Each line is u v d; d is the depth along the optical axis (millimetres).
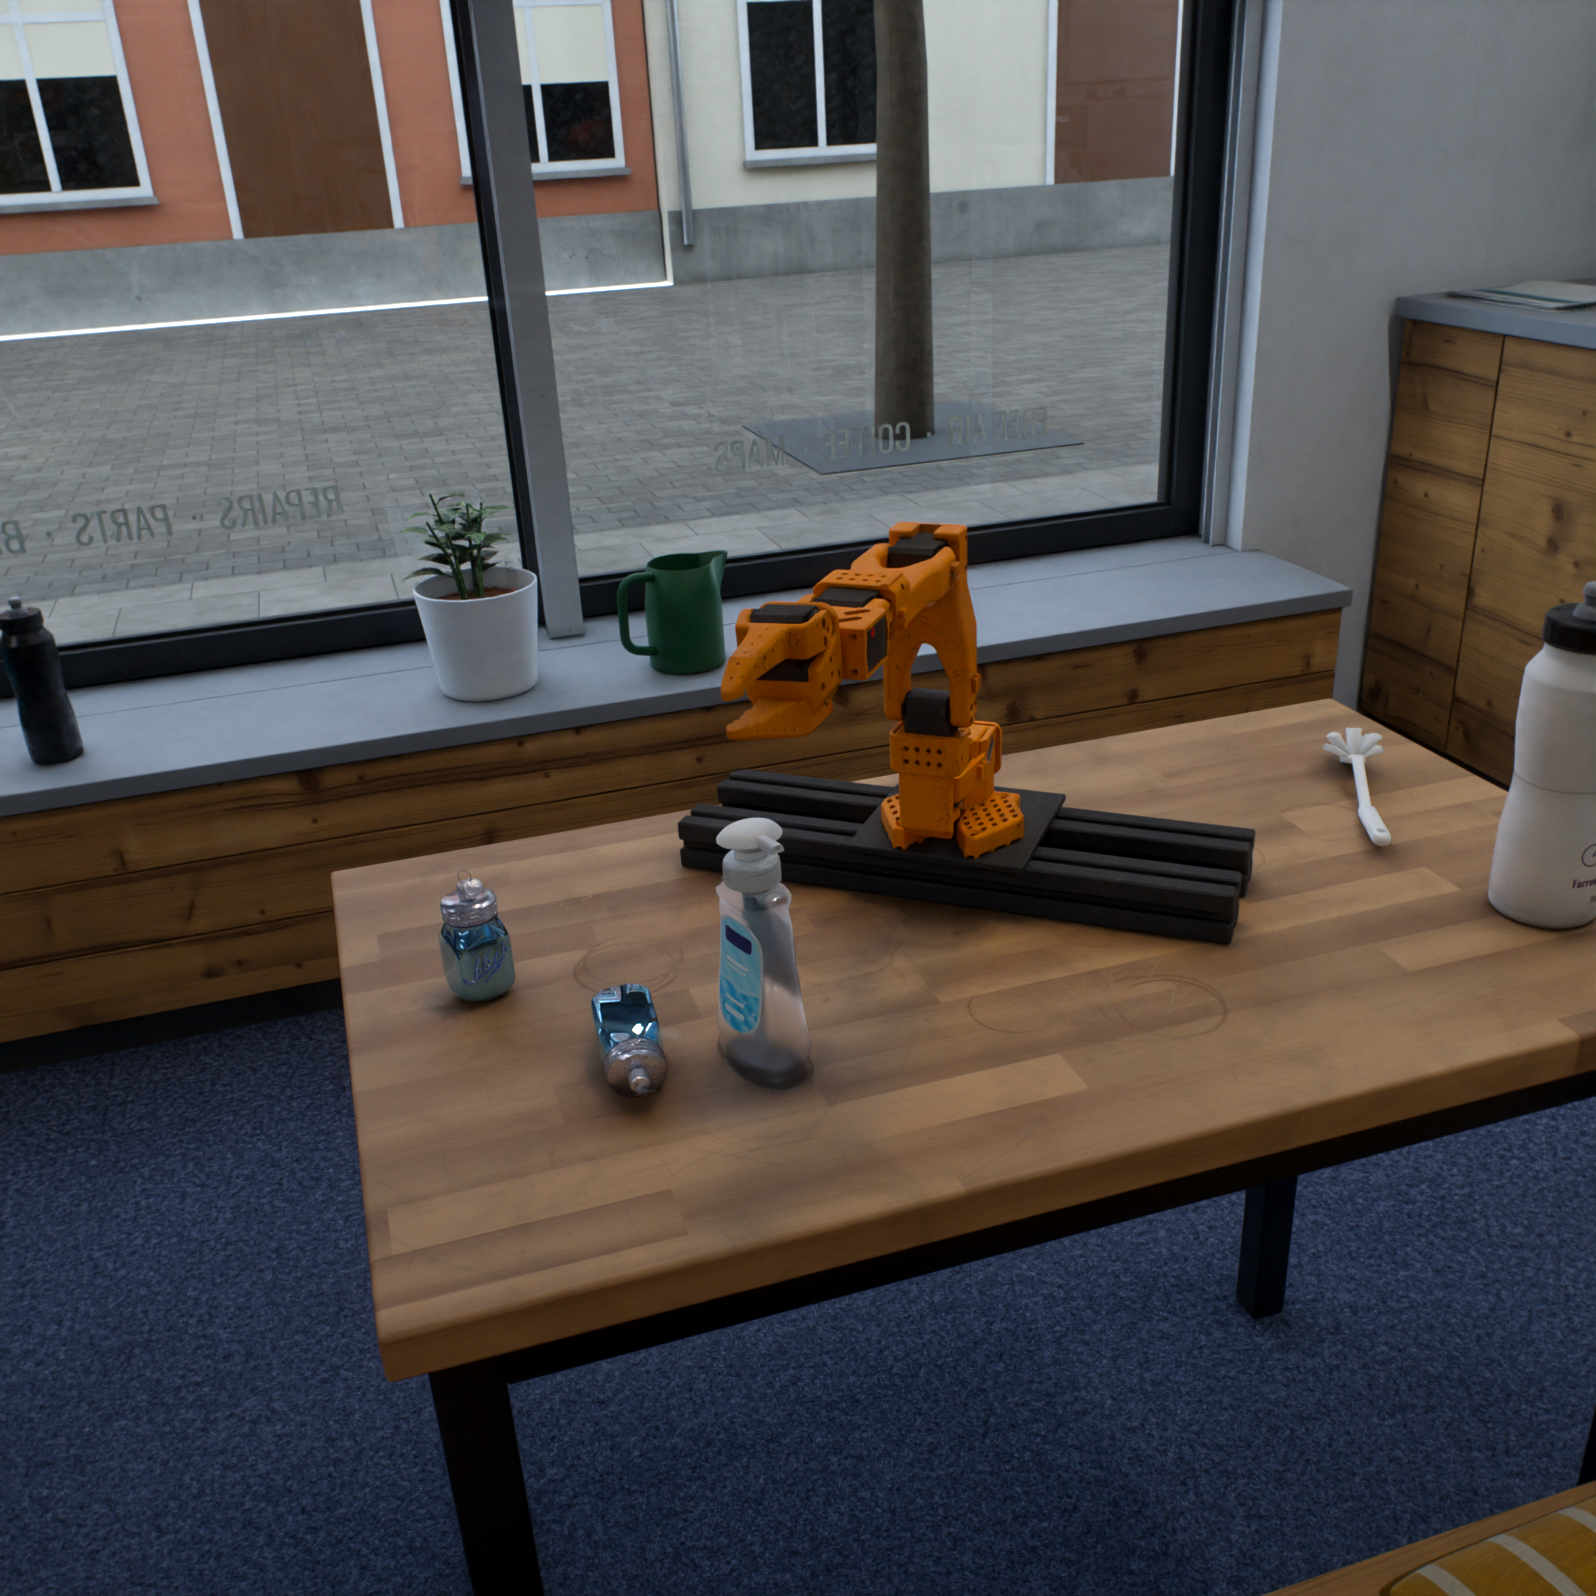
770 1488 1591
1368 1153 1001
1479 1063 955
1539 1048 967
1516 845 1085
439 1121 948
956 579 991
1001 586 2834
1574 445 2526
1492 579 2759
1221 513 2990
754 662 773
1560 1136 2051
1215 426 2943
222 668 2675
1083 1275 1854
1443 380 2790
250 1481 1630
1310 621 2736
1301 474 2946
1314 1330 1755
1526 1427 1617
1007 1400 1683
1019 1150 896
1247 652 2721
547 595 2641
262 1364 1783
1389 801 1299
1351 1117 938
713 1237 839
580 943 1142
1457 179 2799
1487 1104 1018
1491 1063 958
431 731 2305
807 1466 1614
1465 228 2844
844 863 1196
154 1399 1742
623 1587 1492
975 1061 980
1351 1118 938
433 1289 812
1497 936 1090
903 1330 1785
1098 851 1194
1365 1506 1537
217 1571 1530
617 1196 875
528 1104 960
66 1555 1555
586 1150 915
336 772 2297
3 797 2151
